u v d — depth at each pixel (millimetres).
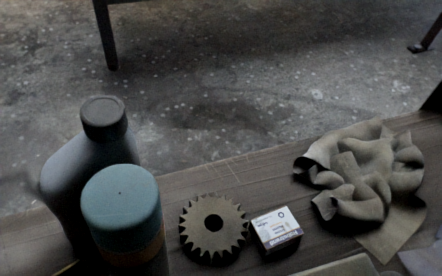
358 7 1205
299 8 1181
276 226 488
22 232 487
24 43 981
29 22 1038
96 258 472
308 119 880
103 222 277
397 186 538
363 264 429
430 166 602
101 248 313
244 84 943
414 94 959
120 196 291
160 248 350
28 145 778
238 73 968
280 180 564
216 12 1137
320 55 1037
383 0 1241
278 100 914
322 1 1215
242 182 557
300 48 1052
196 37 1052
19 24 1029
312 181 552
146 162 770
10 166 743
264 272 475
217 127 845
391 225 527
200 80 941
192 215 490
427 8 1223
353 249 503
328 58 1031
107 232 277
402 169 560
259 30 1094
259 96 919
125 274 350
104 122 319
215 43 1041
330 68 1004
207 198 508
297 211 533
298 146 609
